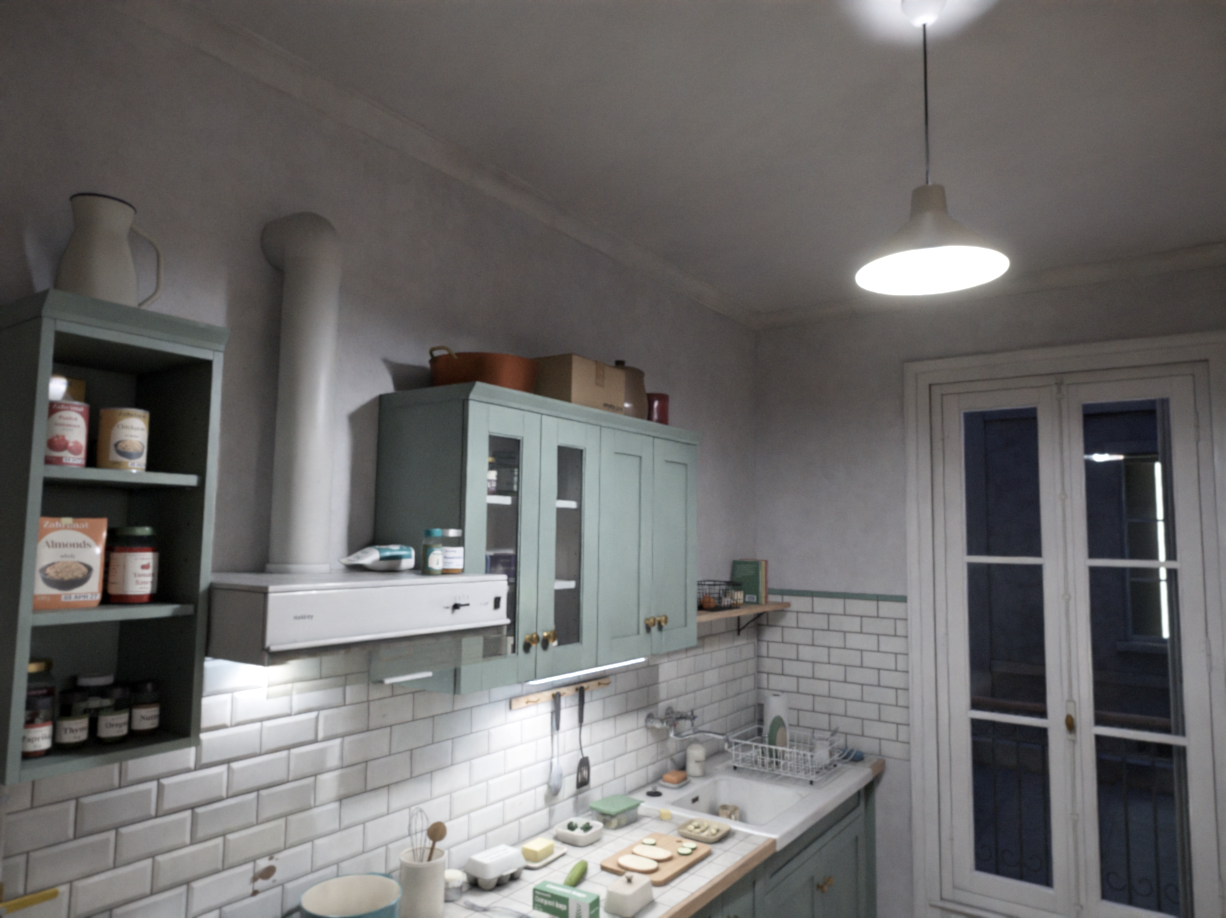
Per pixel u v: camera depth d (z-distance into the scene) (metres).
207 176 1.799
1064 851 3.223
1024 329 3.435
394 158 2.239
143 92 1.693
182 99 1.760
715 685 3.625
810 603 3.865
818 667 3.817
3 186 1.481
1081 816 3.187
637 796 3.002
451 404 2.001
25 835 1.459
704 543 3.608
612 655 2.416
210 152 1.807
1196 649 3.037
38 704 1.276
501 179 2.543
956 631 3.518
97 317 1.315
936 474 3.618
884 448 3.729
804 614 3.877
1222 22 1.747
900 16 1.743
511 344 2.605
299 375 1.784
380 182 2.196
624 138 2.299
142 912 1.616
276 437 1.796
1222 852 2.944
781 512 3.989
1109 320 3.260
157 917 1.639
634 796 3.002
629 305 3.185
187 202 1.759
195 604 1.443
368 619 1.527
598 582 2.374
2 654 1.236
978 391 3.555
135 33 1.684
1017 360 3.427
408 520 2.055
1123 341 3.206
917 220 1.597
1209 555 3.037
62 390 1.449
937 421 3.634
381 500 2.120
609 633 2.408
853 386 3.836
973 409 3.560
